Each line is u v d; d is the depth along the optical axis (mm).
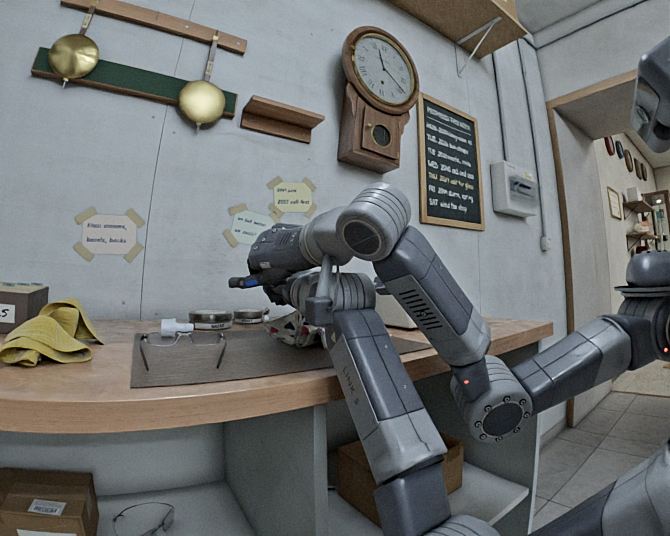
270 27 955
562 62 2104
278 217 884
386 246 325
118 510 460
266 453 463
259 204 859
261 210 860
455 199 1351
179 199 737
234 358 402
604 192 2783
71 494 367
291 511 380
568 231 1963
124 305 628
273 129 902
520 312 1556
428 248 364
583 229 2139
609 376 398
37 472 384
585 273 2058
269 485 445
